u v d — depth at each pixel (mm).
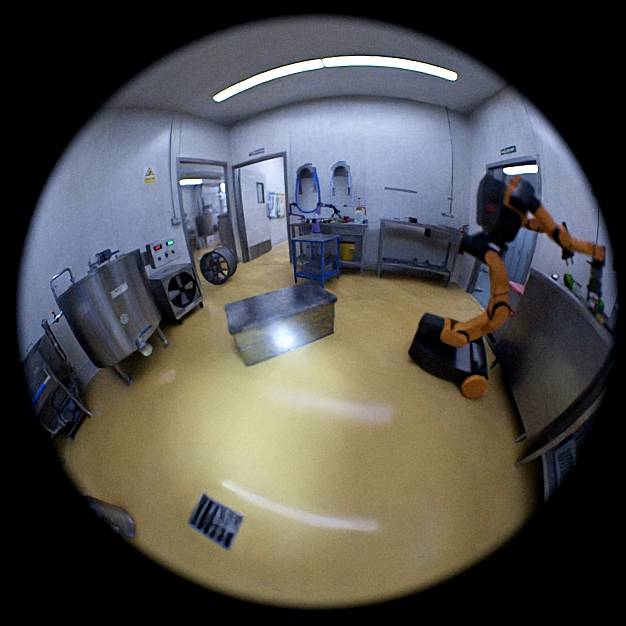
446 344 1064
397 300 1967
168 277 1386
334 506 446
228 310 1209
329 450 704
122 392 775
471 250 696
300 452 696
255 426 811
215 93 775
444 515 266
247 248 3433
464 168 1463
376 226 2496
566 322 248
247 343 1104
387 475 552
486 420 636
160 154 1061
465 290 2195
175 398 883
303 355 1294
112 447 360
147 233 1426
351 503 452
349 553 213
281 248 4563
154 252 1048
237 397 967
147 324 1005
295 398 983
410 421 790
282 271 2900
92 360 567
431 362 1001
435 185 1830
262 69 555
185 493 377
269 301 1301
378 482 529
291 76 788
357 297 2044
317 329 1383
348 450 697
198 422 774
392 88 883
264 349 1202
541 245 611
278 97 1275
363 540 269
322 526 356
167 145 1070
